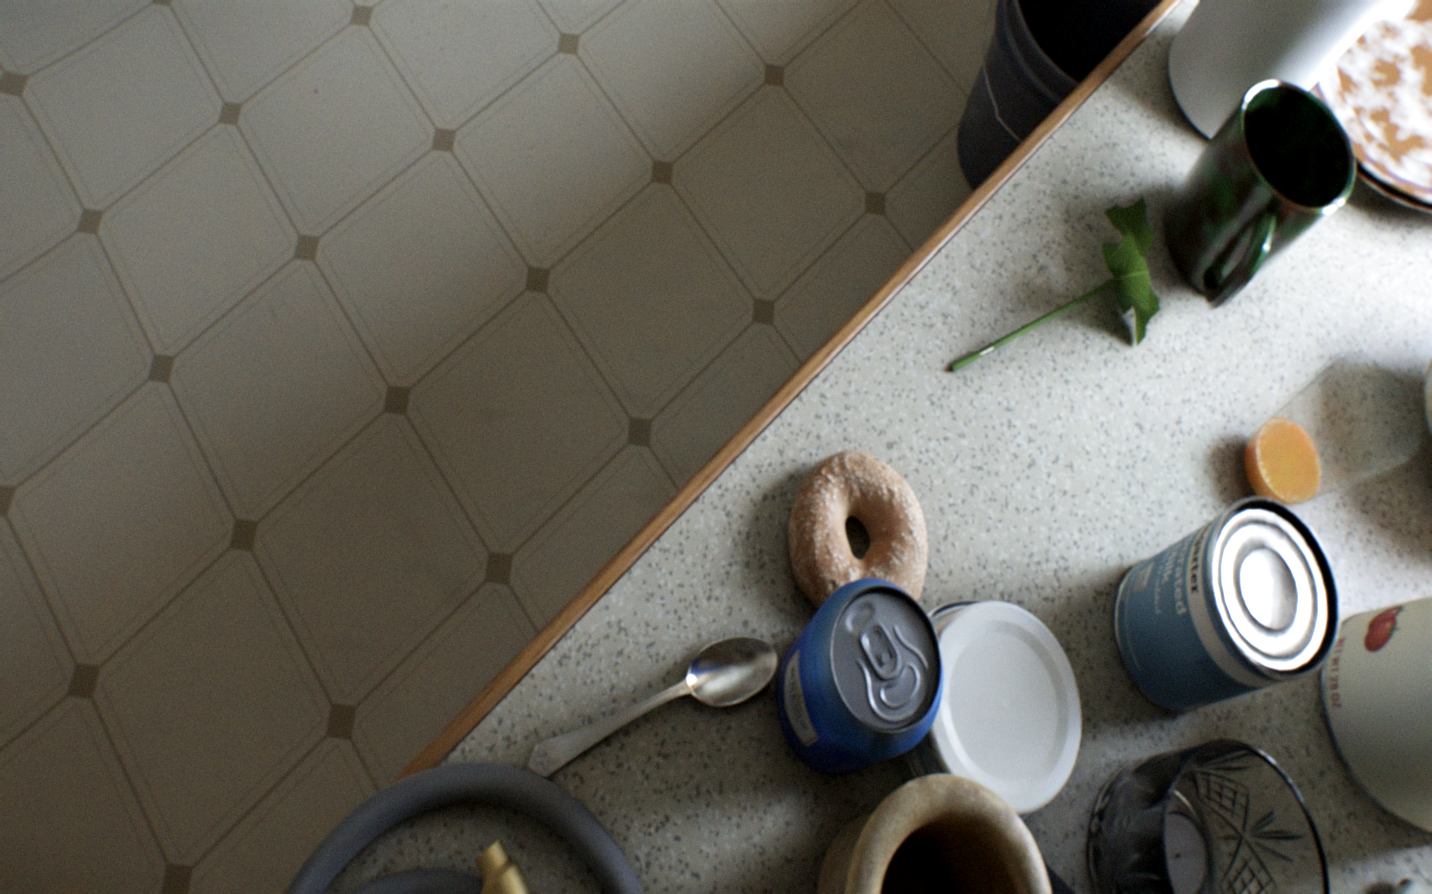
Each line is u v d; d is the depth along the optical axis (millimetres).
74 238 1538
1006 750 458
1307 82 588
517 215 1627
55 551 1373
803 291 1631
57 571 1364
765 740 494
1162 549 549
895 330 579
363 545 1422
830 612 405
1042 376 578
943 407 566
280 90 1666
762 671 499
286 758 1315
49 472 1409
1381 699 487
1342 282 624
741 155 1709
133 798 1276
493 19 1755
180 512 1410
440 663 1378
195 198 1581
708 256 1636
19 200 1551
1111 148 640
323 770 1315
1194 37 624
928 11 1858
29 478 1404
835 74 1787
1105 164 635
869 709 387
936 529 540
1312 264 627
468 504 1457
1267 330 606
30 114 1606
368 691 1356
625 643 504
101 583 1364
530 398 1522
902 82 1794
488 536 1444
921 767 474
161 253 1543
